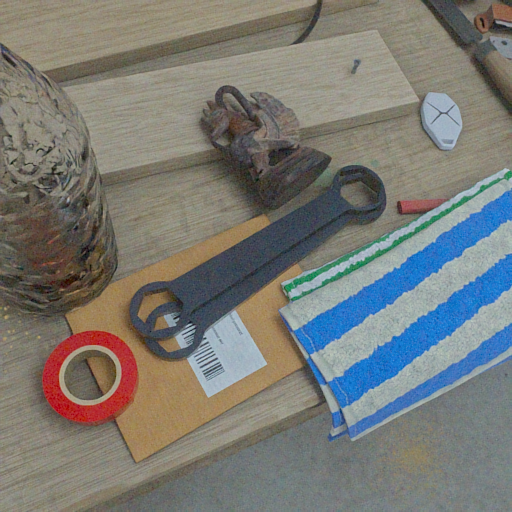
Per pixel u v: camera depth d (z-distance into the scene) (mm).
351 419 414
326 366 407
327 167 507
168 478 1014
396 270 447
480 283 449
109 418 375
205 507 1186
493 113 563
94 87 486
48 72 491
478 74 584
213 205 474
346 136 525
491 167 533
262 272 439
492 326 444
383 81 535
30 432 379
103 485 371
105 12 525
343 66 536
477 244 462
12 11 510
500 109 567
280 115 485
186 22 533
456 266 452
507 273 455
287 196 469
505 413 1364
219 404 399
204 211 470
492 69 568
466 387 1380
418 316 436
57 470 371
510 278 454
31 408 385
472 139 545
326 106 512
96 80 514
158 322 419
